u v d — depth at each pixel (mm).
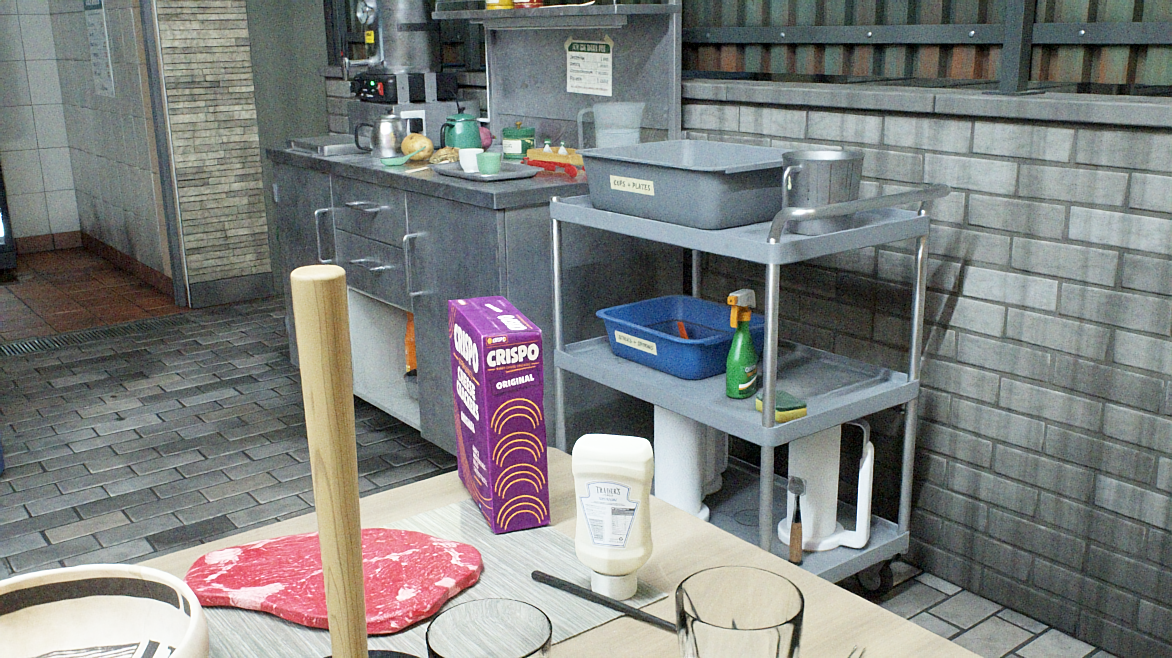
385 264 3104
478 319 1123
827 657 900
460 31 3944
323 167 3290
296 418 3674
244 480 3177
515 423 1096
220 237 5162
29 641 852
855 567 2296
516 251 2639
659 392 2278
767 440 2053
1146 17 2080
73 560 2710
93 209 6318
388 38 3468
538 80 3345
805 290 2715
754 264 2842
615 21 2856
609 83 3076
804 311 2729
